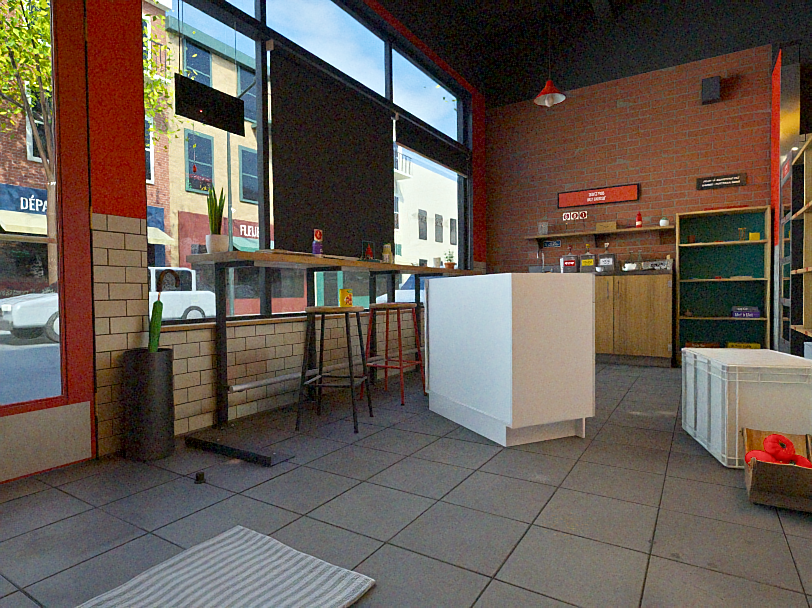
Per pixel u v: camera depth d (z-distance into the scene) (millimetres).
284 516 1556
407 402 3157
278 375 3020
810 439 1710
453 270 4376
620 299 4620
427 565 1267
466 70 5408
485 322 2391
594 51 5188
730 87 4542
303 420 2737
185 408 2476
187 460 2095
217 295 2584
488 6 5284
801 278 3375
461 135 5569
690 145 4731
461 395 2624
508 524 1486
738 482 1788
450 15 5060
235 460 2088
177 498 1703
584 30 5237
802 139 4267
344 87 3621
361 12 3887
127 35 2218
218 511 1597
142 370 2076
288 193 3182
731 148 4548
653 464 1983
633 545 1355
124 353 2096
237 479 1872
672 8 4783
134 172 2248
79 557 1326
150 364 2087
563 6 5291
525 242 5652
